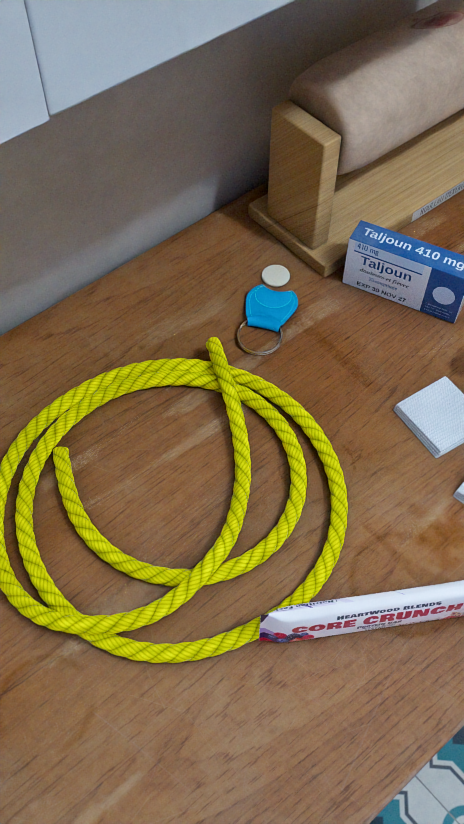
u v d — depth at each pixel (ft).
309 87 1.953
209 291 2.188
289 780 1.493
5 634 1.650
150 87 1.926
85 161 1.939
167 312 2.145
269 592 1.700
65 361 2.051
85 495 1.832
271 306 2.135
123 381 1.968
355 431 1.930
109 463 1.880
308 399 1.984
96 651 1.630
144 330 2.110
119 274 2.224
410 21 2.070
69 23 0.850
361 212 2.298
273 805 1.469
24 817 1.458
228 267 2.239
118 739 1.534
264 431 1.930
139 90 1.909
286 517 1.760
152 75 1.906
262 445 1.908
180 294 2.182
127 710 1.564
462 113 2.559
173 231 2.335
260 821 1.454
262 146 2.357
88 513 1.806
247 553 1.711
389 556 1.747
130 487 1.844
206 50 1.970
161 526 1.788
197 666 1.612
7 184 1.828
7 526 1.788
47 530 1.783
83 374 2.028
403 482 1.851
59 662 1.617
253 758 1.514
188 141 2.134
